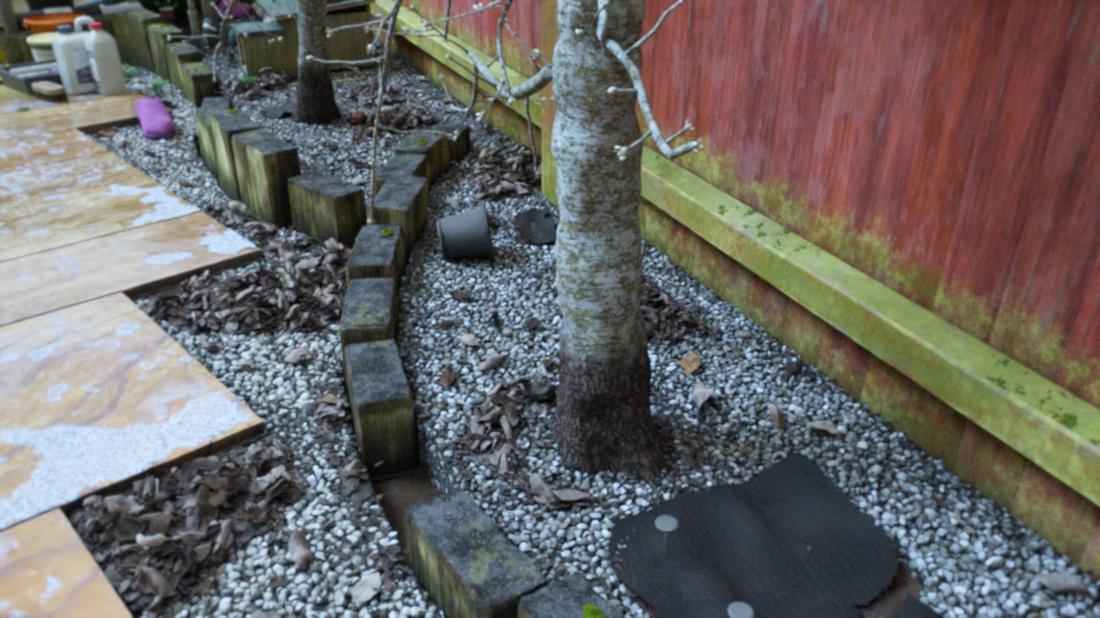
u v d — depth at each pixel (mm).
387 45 1508
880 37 1252
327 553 1185
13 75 3153
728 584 1045
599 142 1103
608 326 1184
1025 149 1086
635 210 1171
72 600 1083
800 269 1417
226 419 1417
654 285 1748
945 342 1194
